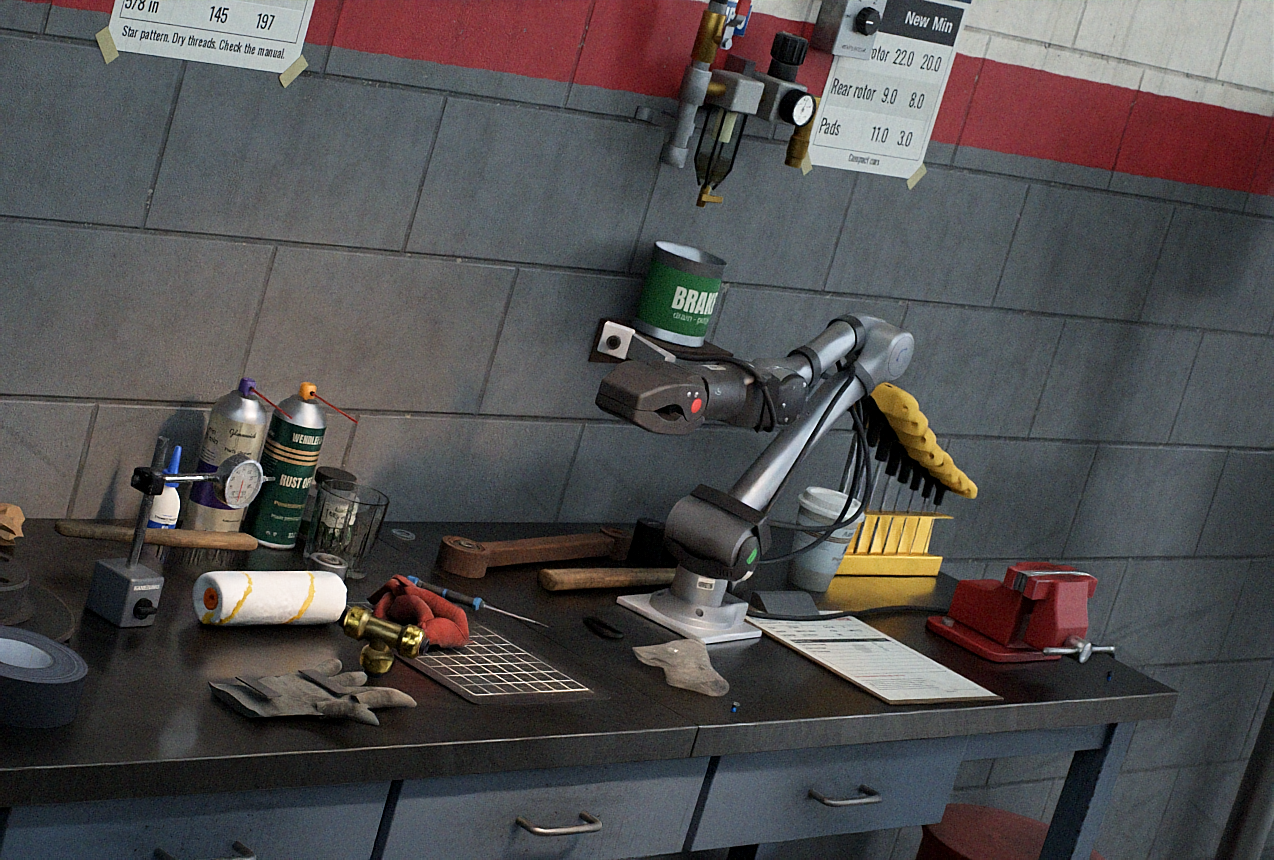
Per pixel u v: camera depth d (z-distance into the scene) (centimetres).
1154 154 488.9
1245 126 504.6
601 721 342.6
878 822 388.1
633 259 412.2
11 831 286.7
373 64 367.8
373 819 321.6
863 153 437.6
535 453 412.4
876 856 505.2
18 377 347.3
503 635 361.7
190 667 321.0
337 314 378.3
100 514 363.1
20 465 352.0
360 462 390.2
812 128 428.0
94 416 357.1
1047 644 411.4
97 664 313.7
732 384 373.9
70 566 341.1
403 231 381.1
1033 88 460.4
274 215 365.5
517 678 347.8
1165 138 489.5
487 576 383.9
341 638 344.4
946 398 472.9
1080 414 500.4
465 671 344.9
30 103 334.9
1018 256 472.8
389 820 324.1
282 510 368.0
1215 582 550.6
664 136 407.8
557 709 342.2
